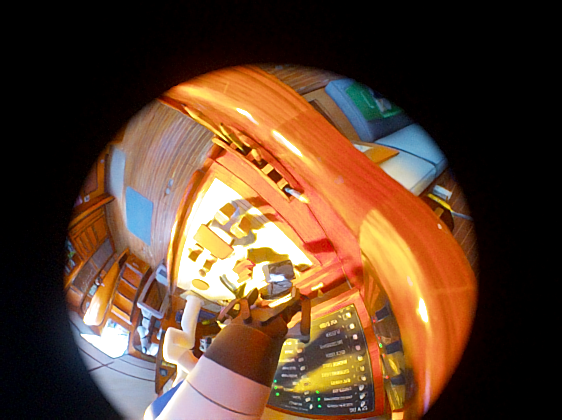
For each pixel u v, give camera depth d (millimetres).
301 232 291
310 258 371
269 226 274
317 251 347
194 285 449
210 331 1110
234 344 72
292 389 219
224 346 70
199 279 426
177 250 297
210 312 769
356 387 112
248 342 77
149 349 582
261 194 208
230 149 76
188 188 146
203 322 959
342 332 221
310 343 268
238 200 213
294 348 294
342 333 219
